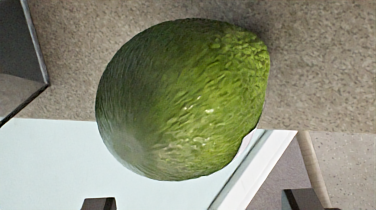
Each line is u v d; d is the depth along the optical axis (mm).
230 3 326
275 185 1767
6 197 800
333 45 311
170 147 264
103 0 368
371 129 329
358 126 331
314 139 1604
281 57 330
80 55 405
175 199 1061
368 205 1643
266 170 1255
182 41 271
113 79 272
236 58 277
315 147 1617
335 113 334
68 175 878
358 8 293
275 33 323
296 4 308
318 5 302
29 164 826
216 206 1133
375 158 1545
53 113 455
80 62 409
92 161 912
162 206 1035
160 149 265
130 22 368
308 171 1672
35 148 833
